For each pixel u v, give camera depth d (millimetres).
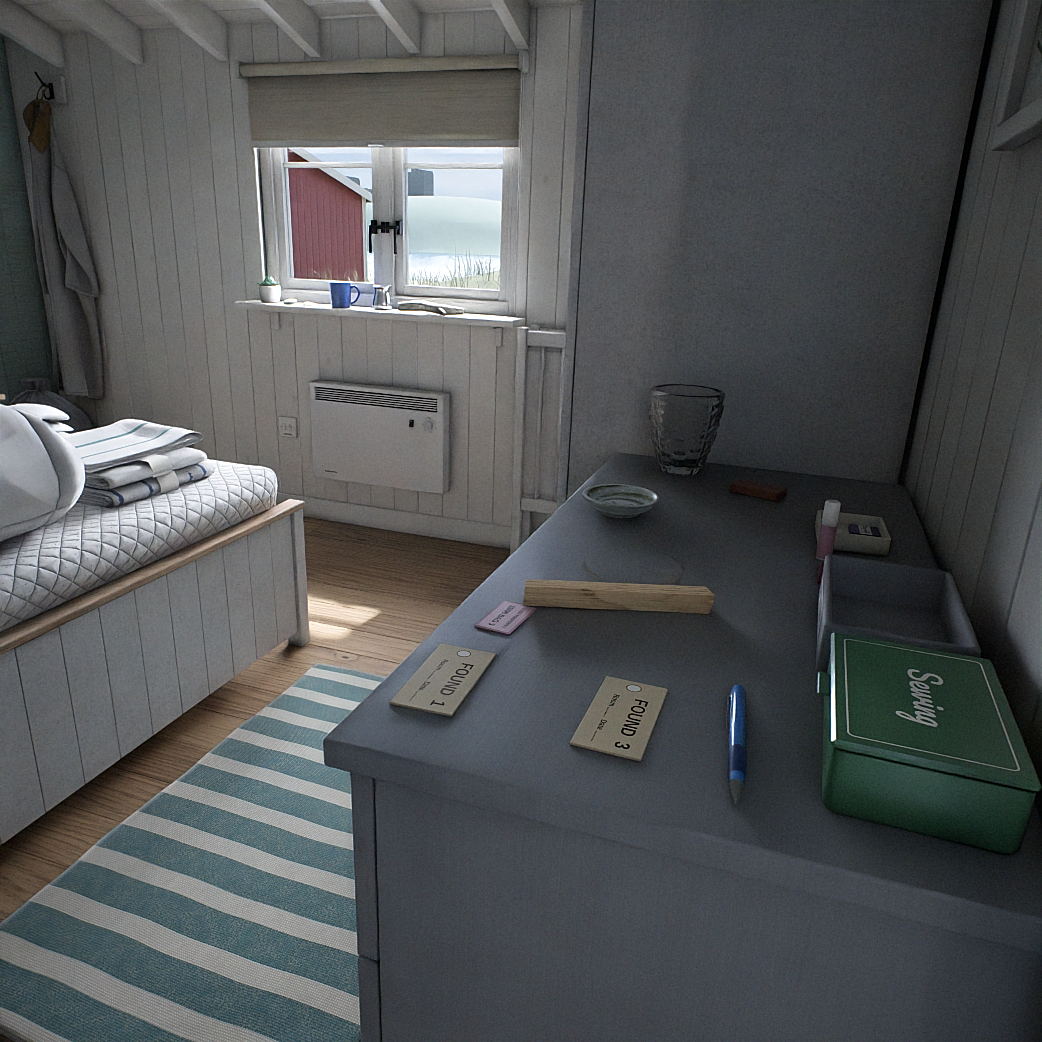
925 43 1086
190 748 1910
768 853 442
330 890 1502
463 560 3120
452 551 3206
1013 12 964
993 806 438
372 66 2805
